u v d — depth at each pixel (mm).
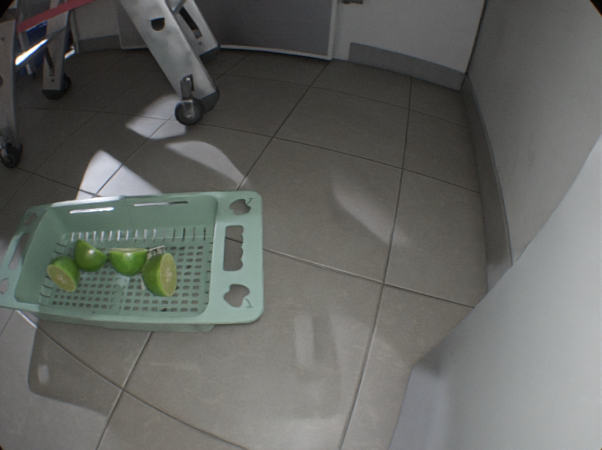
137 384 376
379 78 1005
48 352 378
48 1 2126
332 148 720
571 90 305
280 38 1026
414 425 294
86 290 453
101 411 340
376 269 522
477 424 172
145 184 623
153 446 323
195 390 383
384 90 943
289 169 666
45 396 331
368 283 505
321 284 500
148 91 902
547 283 157
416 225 587
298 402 384
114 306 444
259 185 632
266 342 436
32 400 319
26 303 346
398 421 356
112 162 669
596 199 120
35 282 415
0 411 285
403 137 773
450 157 737
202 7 984
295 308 473
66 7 462
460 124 854
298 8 919
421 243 561
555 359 121
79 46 1291
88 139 735
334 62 1071
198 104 719
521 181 468
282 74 974
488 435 151
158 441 329
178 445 330
